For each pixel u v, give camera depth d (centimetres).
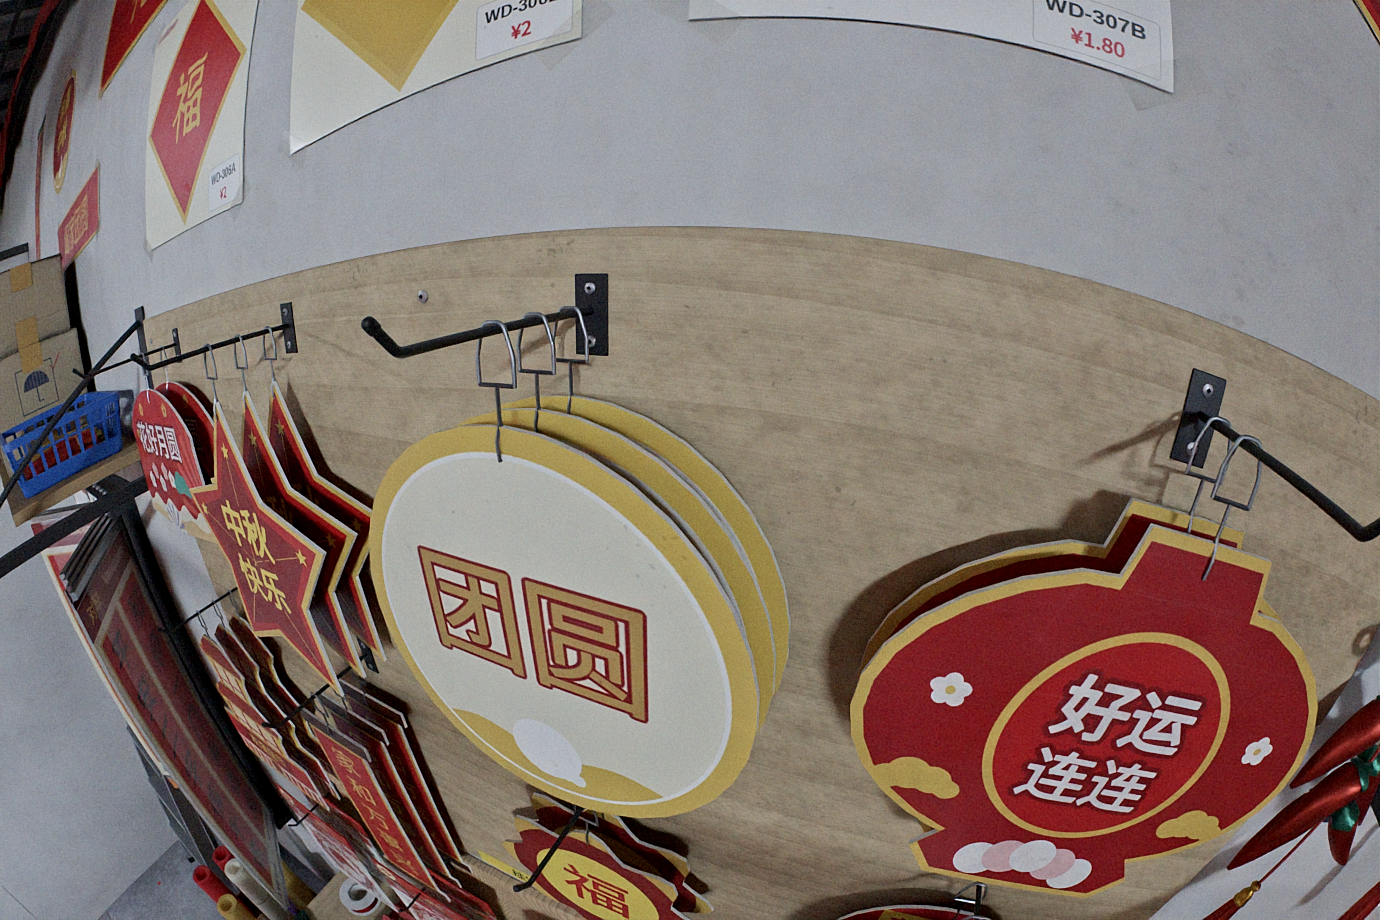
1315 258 11.4
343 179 27.8
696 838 41.9
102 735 135.2
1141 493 19.1
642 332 24.8
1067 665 19.2
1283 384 14.0
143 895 137.7
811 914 41.9
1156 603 16.6
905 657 21.9
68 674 121.2
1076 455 19.8
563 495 21.4
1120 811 20.9
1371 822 17.9
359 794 51.1
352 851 71.9
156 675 76.0
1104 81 12.9
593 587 22.9
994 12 13.1
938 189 18.3
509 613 25.9
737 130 20.0
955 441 21.7
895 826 33.2
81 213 46.5
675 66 19.2
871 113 17.7
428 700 48.1
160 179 34.5
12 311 42.8
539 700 28.2
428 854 58.7
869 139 18.3
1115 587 17.1
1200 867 25.1
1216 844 23.9
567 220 24.7
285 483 34.3
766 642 24.1
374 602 44.3
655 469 22.3
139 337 48.2
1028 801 22.7
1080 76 13.3
